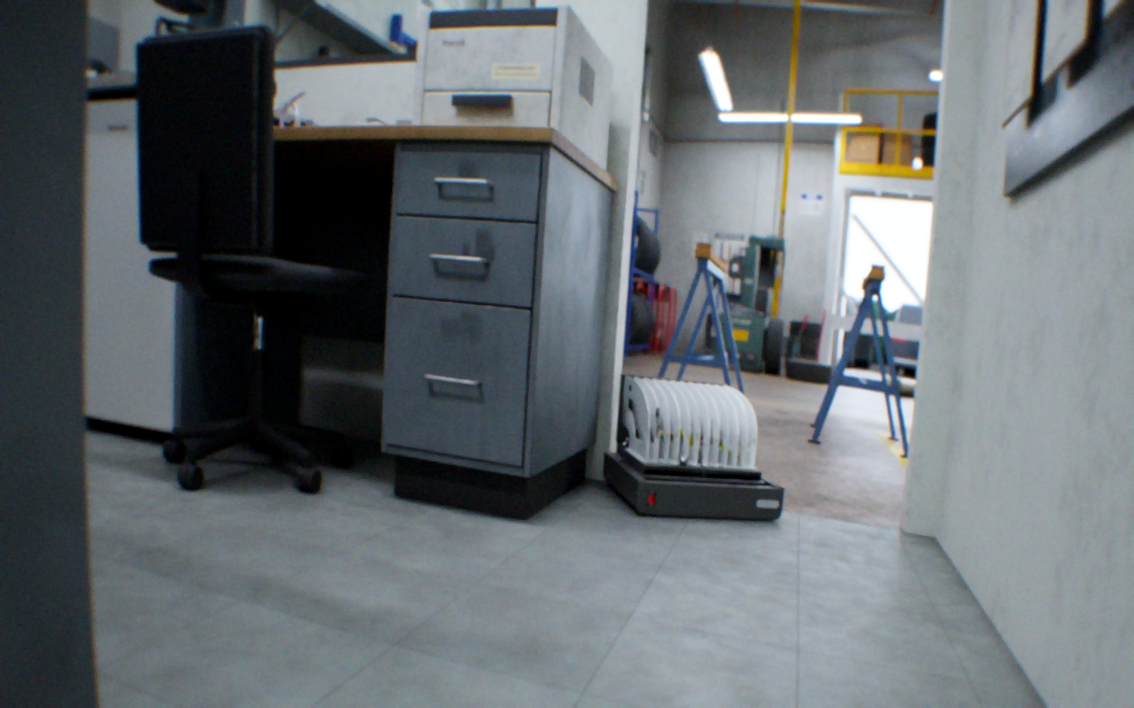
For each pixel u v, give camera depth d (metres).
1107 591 0.942
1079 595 1.039
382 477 2.109
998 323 1.648
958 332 2.074
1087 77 1.097
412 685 1.001
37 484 0.542
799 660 1.223
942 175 2.034
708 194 13.465
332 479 2.019
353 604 1.234
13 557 0.526
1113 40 0.998
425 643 1.131
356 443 2.530
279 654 1.026
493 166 1.720
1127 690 0.849
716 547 1.816
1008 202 1.617
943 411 2.110
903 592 1.622
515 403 1.773
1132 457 0.904
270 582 1.272
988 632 1.422
